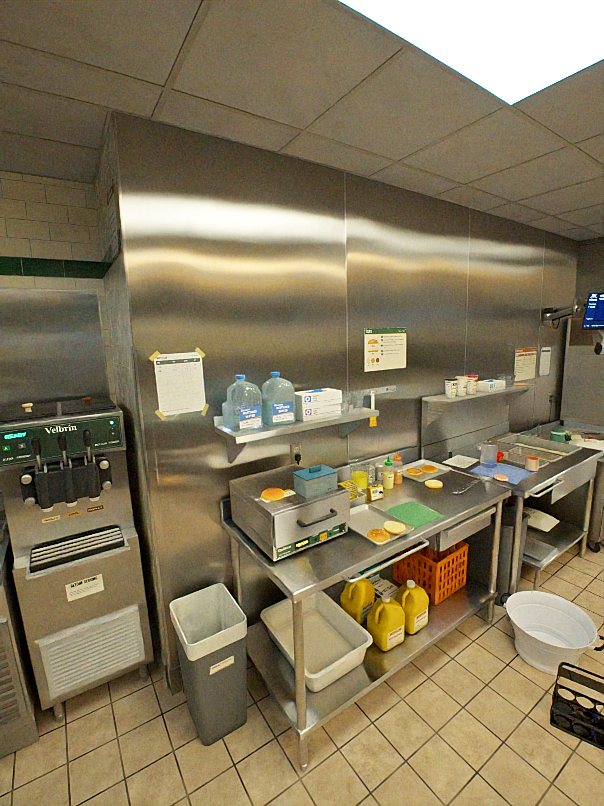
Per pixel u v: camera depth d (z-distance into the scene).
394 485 2.239
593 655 2.012
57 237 2.054
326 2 0.984
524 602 2.214
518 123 1.610
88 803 1.409
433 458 2.722
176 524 1.786
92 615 1.723
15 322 1.994
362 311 2.275
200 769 1.534
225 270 1.770
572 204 2.691
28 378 2.058
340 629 1.951
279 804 1.404
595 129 1.655
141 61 1.181
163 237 1.599
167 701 1.847
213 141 1.663
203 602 1.848
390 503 2.003
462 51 1.167
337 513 1.559
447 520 1.800
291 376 2.047
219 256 1.745
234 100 1.411
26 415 1.616
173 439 1.730
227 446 1.857
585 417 3.733
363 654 1.761
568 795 1.380
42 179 1.981
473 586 2.298
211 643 1.544
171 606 1.748
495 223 2.943
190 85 1.313
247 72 1.258
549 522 2.904
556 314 3.373
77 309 2.150
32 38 1.056
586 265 3.780
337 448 2.296
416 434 2.701
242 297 1.834
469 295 2.858
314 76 1.290
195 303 1.710
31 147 1.674
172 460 1.739
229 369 1.842
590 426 3.714
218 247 1.737
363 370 2.337
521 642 2.002
